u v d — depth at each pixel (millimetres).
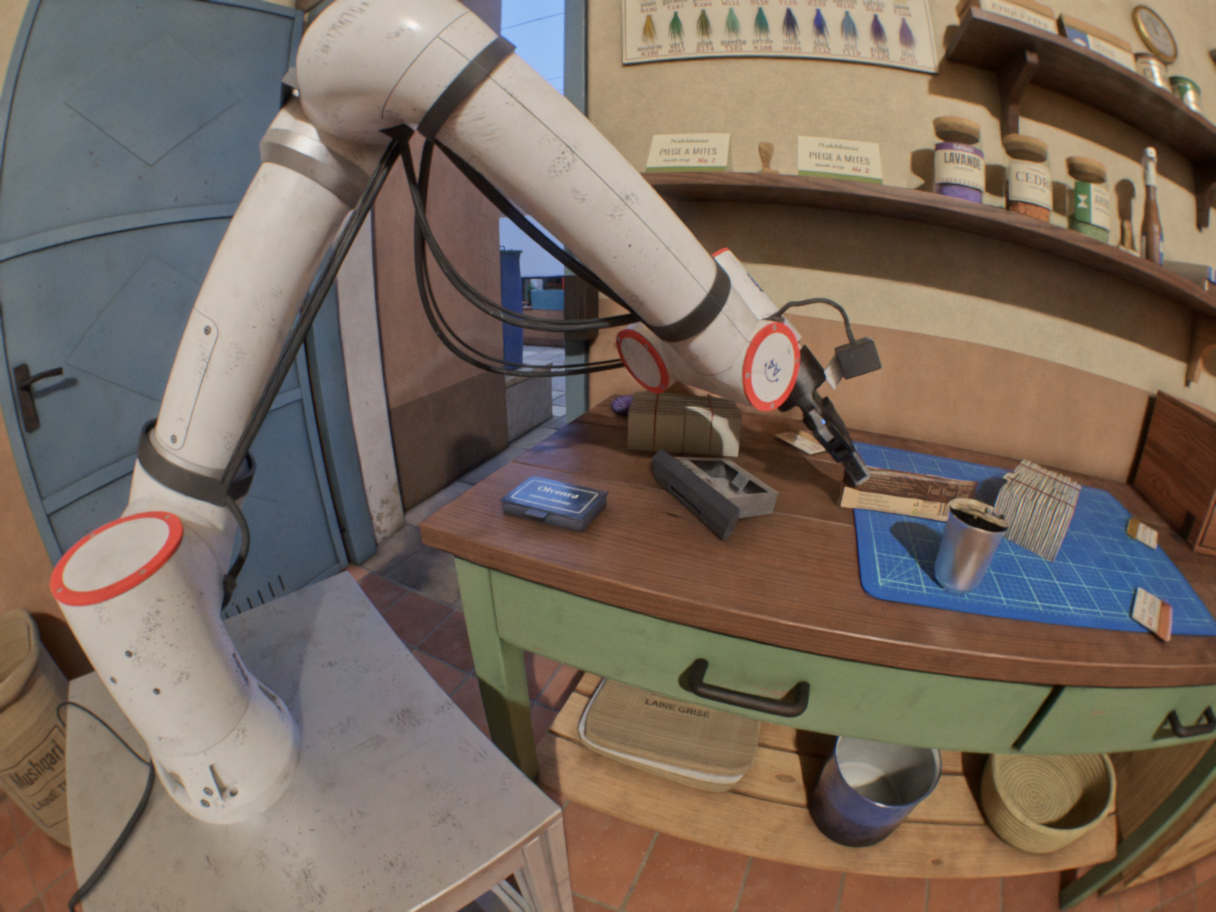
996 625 334
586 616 511
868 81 604
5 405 501
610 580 447
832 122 668
